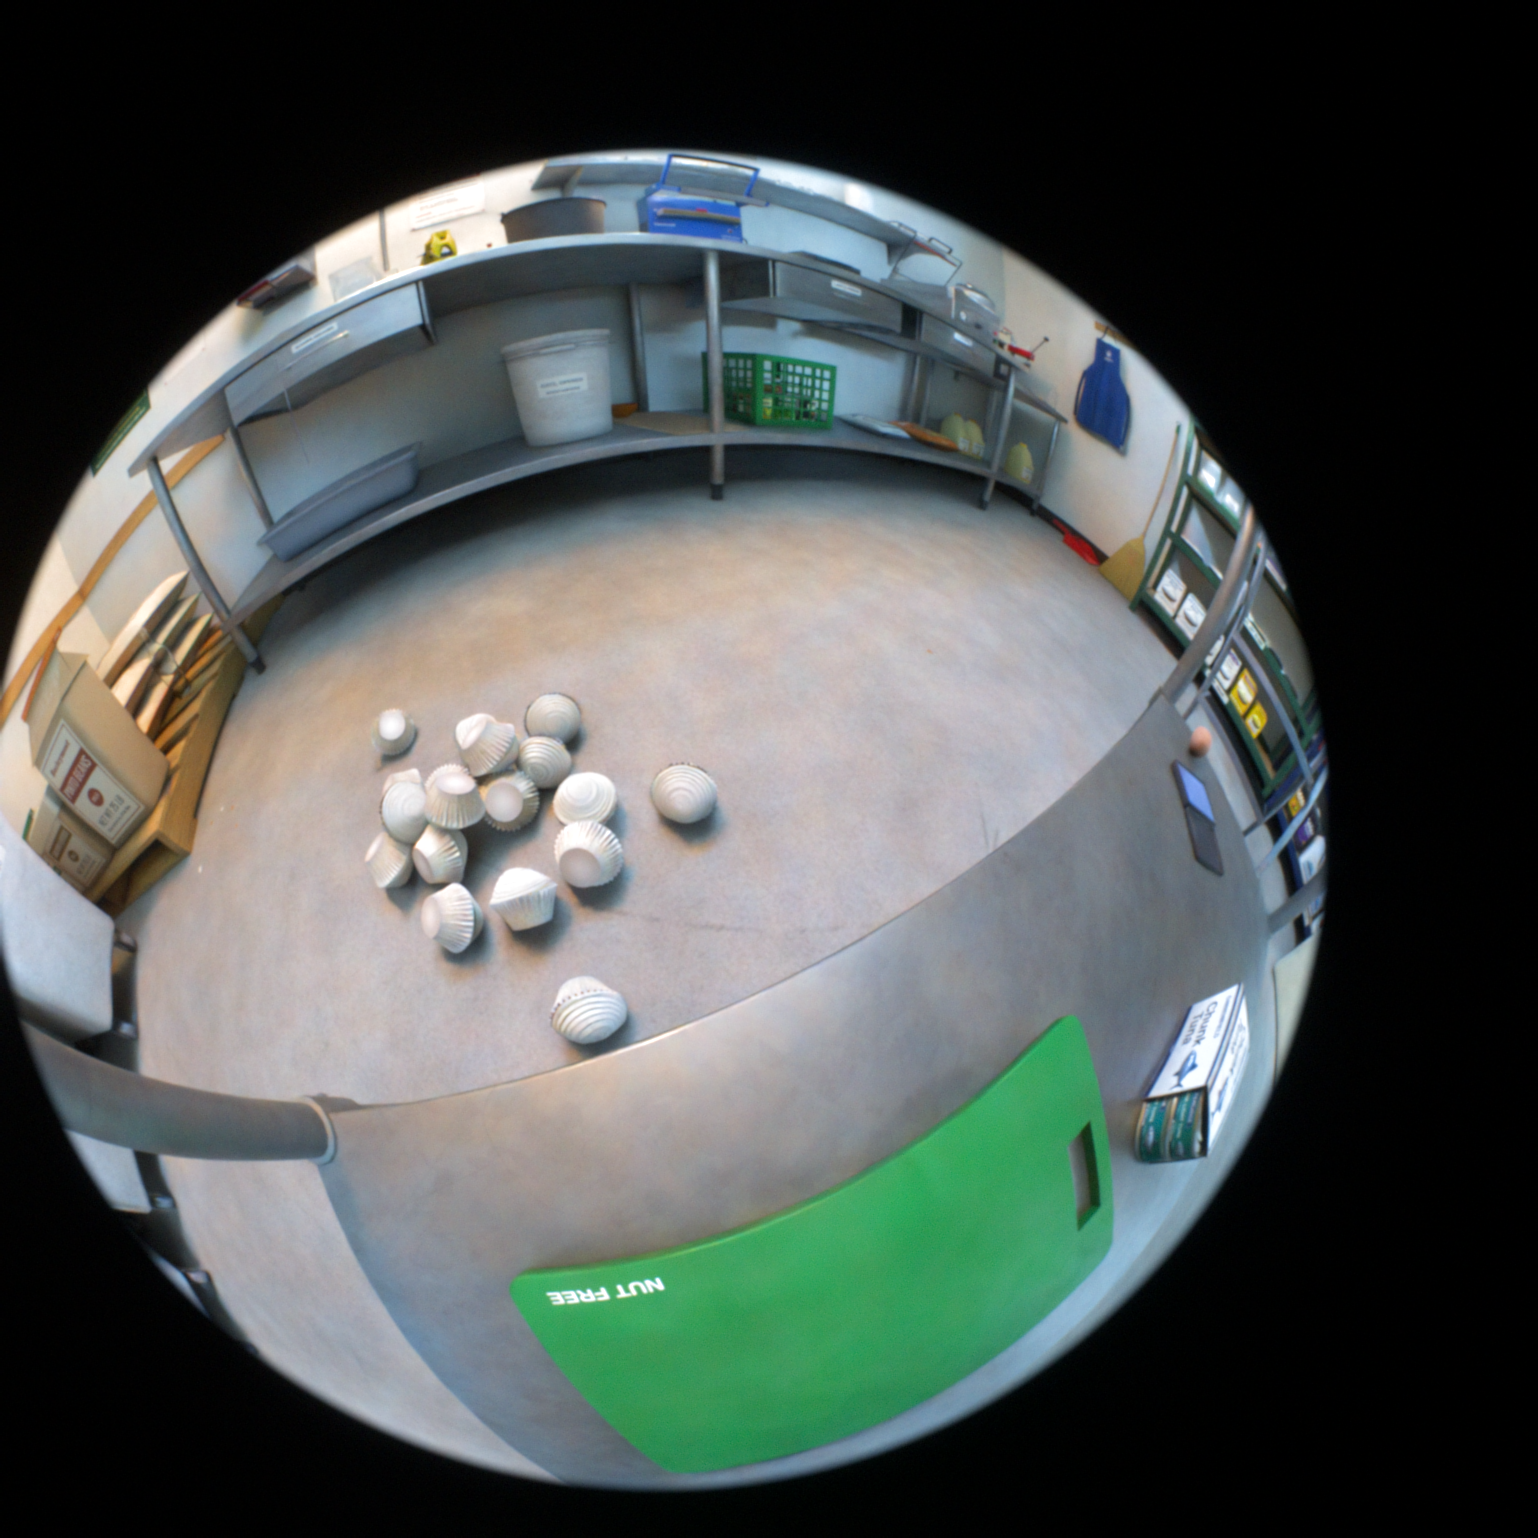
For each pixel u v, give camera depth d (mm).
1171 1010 148
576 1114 191
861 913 474
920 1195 138
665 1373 87
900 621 743
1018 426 1122
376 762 632
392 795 468
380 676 749
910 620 746
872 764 574
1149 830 235
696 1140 182
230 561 863
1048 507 1346
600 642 726
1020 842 247
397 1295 110
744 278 445
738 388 885
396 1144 175
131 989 393
